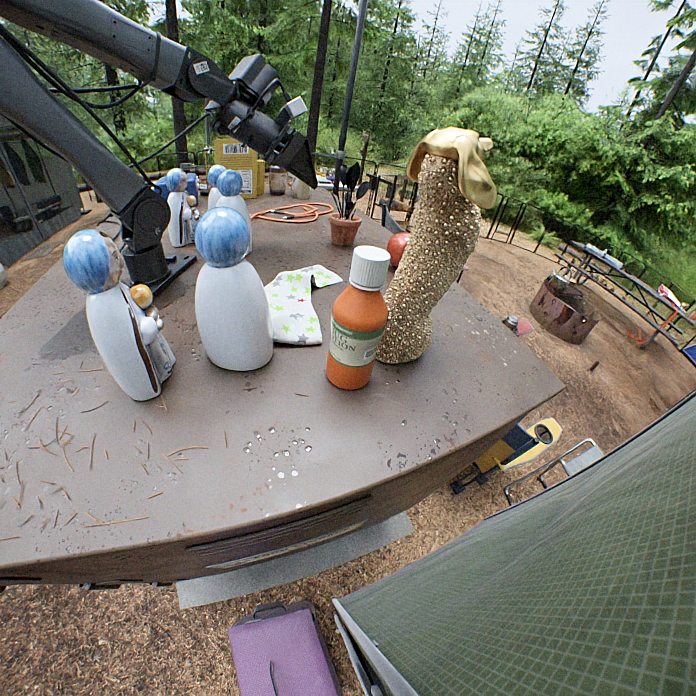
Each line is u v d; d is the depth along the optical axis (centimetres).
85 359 22.5
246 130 31.0
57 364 20.9
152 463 17.2
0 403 15.6
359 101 1137.0
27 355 20.5
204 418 21.3
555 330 238.3
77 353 22.8
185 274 38.3
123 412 19.6
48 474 13.4
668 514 5.0
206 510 15.8
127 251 29.5
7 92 9.2
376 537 92.9
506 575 10.8
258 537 23.5
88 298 14.4
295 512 17.3
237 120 29.3
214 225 16.4
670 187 388.8
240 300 20.7
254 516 16.4
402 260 24.9
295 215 65.6
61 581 18.9
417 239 22.6
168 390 22.5
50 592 47.0
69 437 16.1
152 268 31.8
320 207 78.7
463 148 14.9
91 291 14.0
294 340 29.3
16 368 18.8
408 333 27.2
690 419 9.0
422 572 21.9
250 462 19.4
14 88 9.4
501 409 27.7
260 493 17.7
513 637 5.6
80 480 14.1
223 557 32.6
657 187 428.0
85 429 17.2
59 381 19.5
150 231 28.3
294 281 38.5
